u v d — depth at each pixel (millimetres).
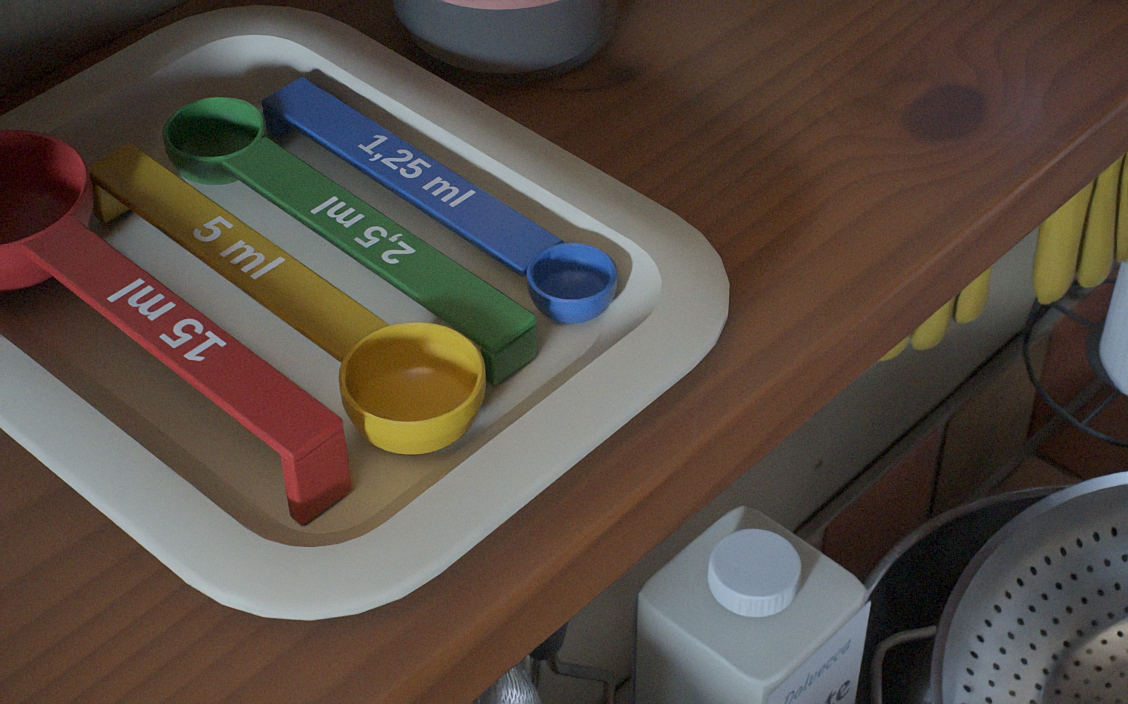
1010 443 1136
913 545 975
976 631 979
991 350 1074
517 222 419
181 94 462
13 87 481
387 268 406
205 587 349
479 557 370
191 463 383
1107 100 471
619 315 410
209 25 471
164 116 459
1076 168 468
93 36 491
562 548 372
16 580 367
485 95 474
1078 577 999
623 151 458
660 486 386
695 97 472
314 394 397
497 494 363
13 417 378
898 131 463
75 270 393
